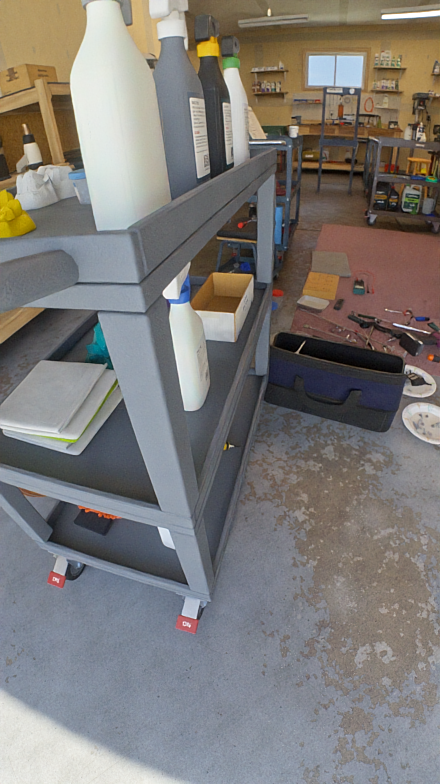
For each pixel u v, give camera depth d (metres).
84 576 0.881
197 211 0.300
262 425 1.268
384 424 1.164
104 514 0.821
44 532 0.746
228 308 0.904
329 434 1.214
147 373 0.273
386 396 1.089
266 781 0.529
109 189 0.283
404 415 1.234
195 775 0.544
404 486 1.028
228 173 0.386
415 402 1.306
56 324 1.981
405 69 4.838
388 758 0.534
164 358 0.277
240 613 0.796
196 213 0.298
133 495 0.499
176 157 0.391
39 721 0.615
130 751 0.578
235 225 1.915
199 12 4.112
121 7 0.238
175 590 0.700
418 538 0.896
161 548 0.771
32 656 0.722
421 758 0.525
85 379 0.611
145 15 2.859
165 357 0.279
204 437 0.577
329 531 0.942
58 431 0.515
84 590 0.852
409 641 0.703
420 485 1.025
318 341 1.283
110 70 0.221
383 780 0.508
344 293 2.044
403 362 1.150
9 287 0.170
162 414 0.303
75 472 0.535
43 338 1.867
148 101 0.269
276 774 0.537
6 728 0.598
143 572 0.702
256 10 4.121
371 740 0.563
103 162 0.268
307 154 6.125
